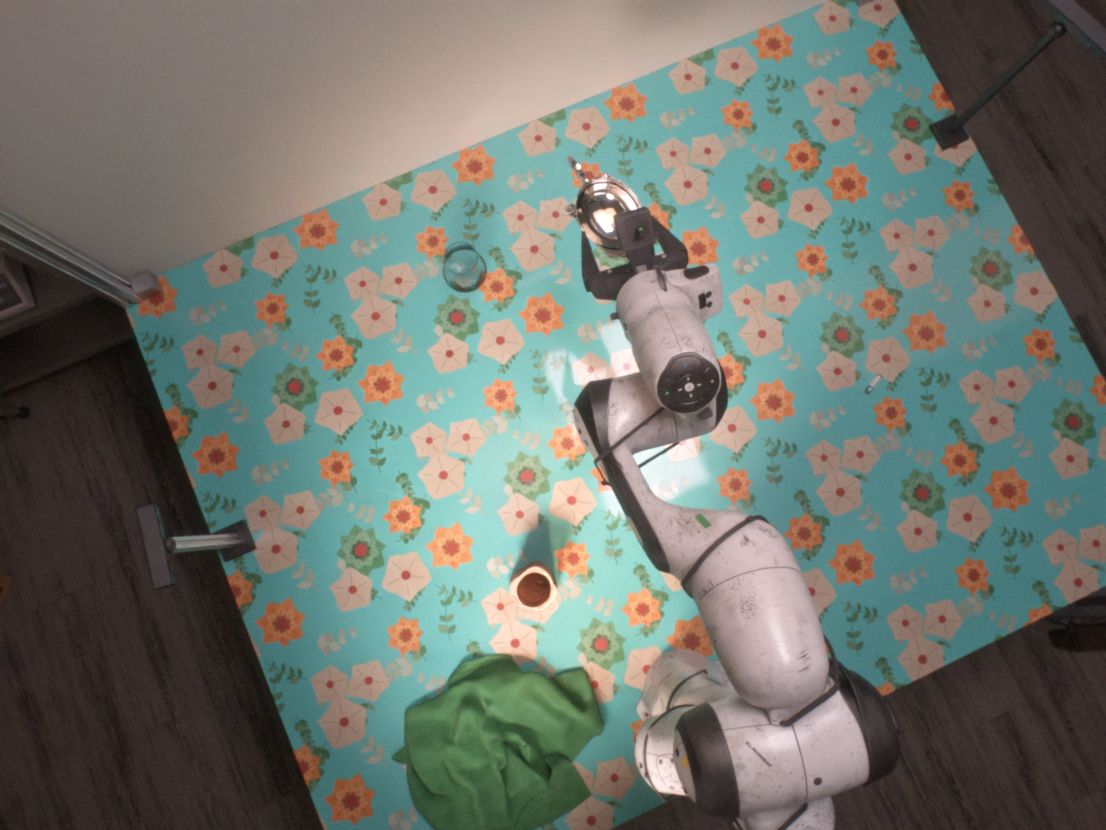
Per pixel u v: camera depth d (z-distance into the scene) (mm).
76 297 1654
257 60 1036
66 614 2083
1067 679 2101
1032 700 2092
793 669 662
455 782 1305
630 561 1398
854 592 1396
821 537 1410
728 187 1505
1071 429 1447
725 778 685
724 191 1504
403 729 1349
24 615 2080
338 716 1350
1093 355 2236
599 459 842
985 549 1411
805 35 1555
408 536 1398
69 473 2138
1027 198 2303
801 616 687
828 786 691
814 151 1519
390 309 1458
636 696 1364
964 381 1457
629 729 1355
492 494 1411
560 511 1409
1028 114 2343
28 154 1017
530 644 1374
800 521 1413
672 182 1505
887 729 697
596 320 1462
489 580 1389
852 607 1392
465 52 1216
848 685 711
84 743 2035
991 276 1488
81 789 2019
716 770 687
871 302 1476
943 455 1435
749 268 1482
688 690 1159
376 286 1464
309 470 1412
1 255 1593
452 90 1300
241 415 1425
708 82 1537
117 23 882
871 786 2053
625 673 1369
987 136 2330
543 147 1511
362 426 1425
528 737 1334
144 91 1000
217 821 2013
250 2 937
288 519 1399
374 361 1443
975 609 1395
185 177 1211
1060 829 2044
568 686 1353
